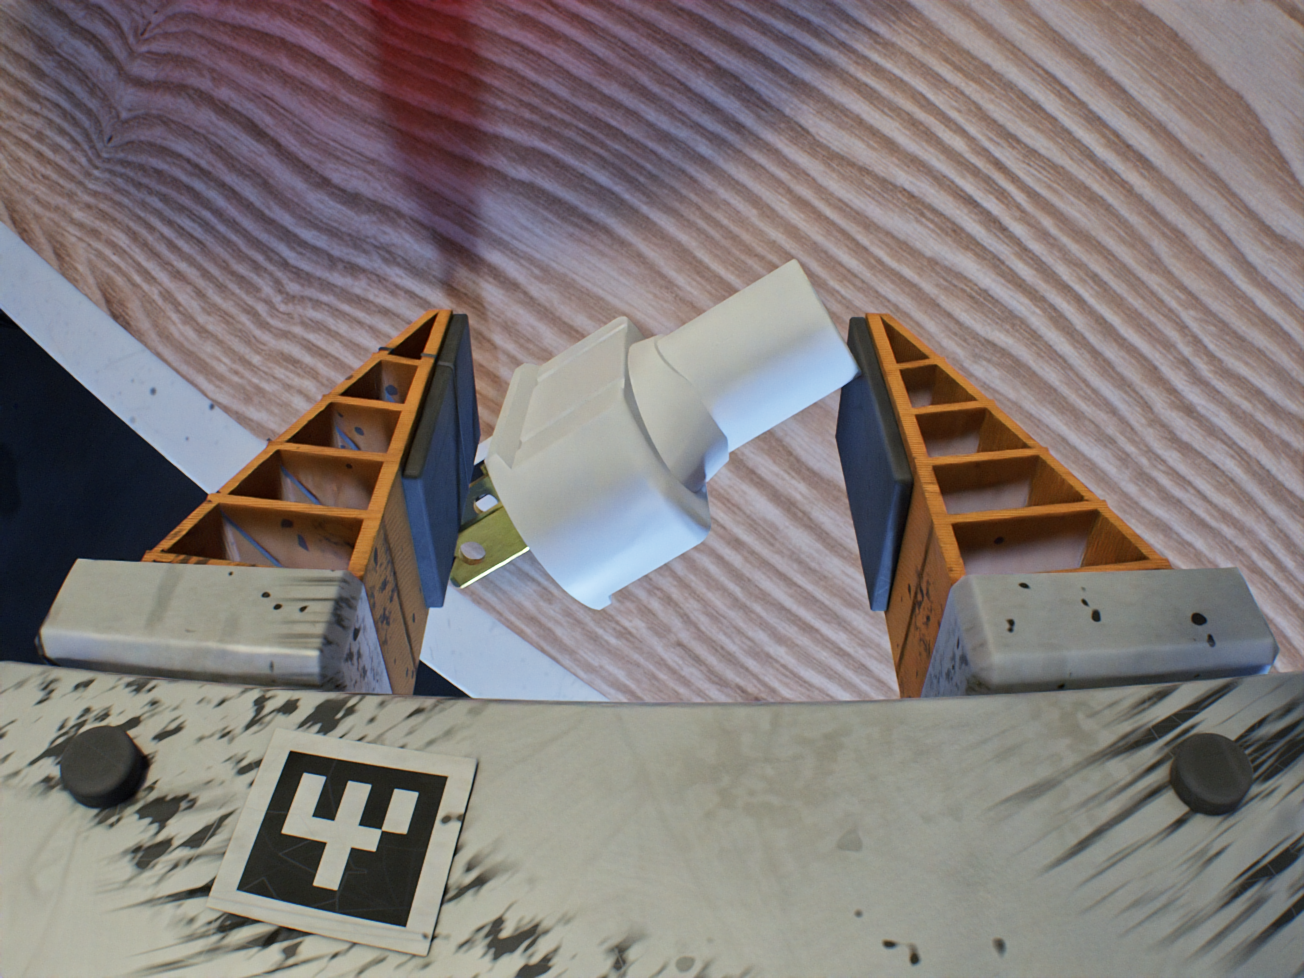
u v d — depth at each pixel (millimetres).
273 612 79
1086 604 81
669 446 110
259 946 51
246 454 409
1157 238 394
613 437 105
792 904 55
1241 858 55
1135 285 395
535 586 406
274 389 405
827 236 397
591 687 407
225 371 406
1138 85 391
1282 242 392
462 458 124
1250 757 62
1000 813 60
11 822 56
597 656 407
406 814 59
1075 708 66
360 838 58
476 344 402
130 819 57
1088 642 77
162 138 402
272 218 402
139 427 410
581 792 61
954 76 393
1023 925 53
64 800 58
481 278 401
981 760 63
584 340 134
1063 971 51
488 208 400
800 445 401
